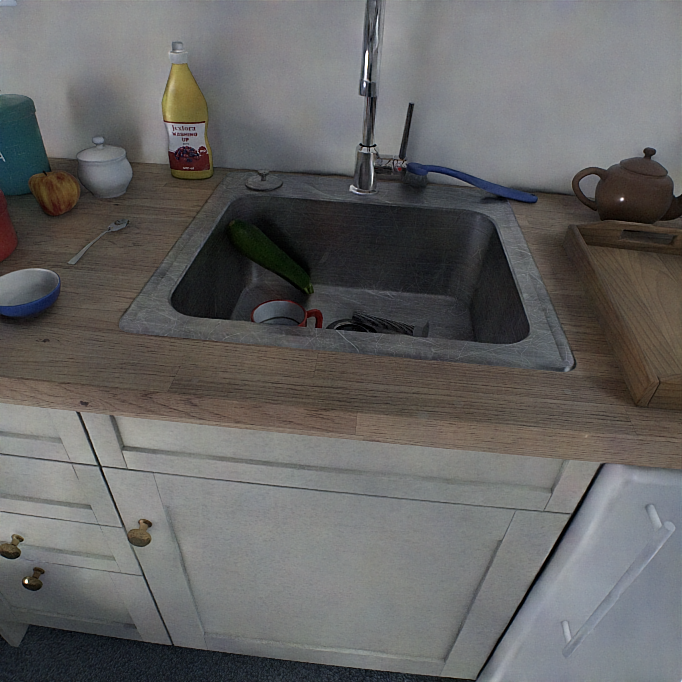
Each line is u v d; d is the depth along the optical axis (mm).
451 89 887
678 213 834
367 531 707
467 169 970
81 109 961
